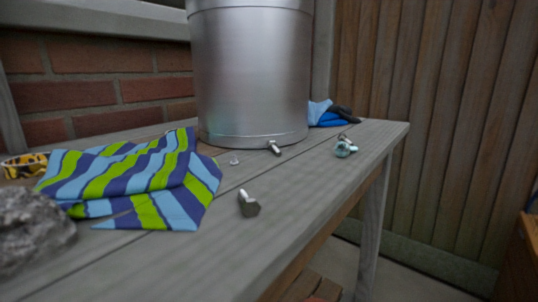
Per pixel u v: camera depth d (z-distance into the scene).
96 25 0.507
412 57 1.050
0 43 0.430
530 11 0.811
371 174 0.561
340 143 0.390
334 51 1.255
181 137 0.465
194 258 0.186
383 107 1.169
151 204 0.258
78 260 0.186
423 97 1.055
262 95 0.410
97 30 0.509
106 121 0.581
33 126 0.482
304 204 0.258
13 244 0.170
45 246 0.183
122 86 0.596
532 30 0.819
